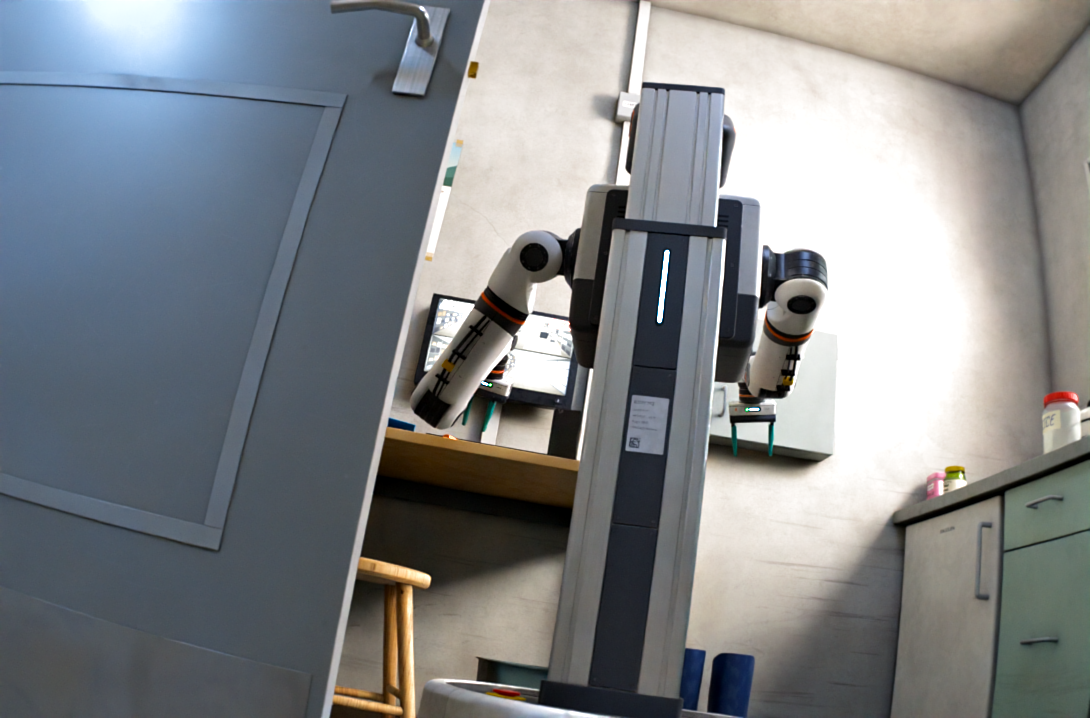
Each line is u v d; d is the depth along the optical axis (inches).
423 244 36.08
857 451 94.13
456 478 80.60
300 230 35.51
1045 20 97.24
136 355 33.24
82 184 35.89
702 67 110.61
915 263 103.52
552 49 109.16
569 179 102.42
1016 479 68.08
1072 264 98.21
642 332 43.02
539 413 92.18
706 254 44.41
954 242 105.38
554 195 101.46
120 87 37.79
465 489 85.42
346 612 31.33
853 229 104.19
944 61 111.19
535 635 84.22
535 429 91.53
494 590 85.39
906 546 88.31
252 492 31.67
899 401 96.76
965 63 110.33
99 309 33.83
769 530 90.11
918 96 113.52
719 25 113.69
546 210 100.66
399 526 86.66
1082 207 96.74
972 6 99.41
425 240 36.42
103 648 29.05
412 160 37.08
